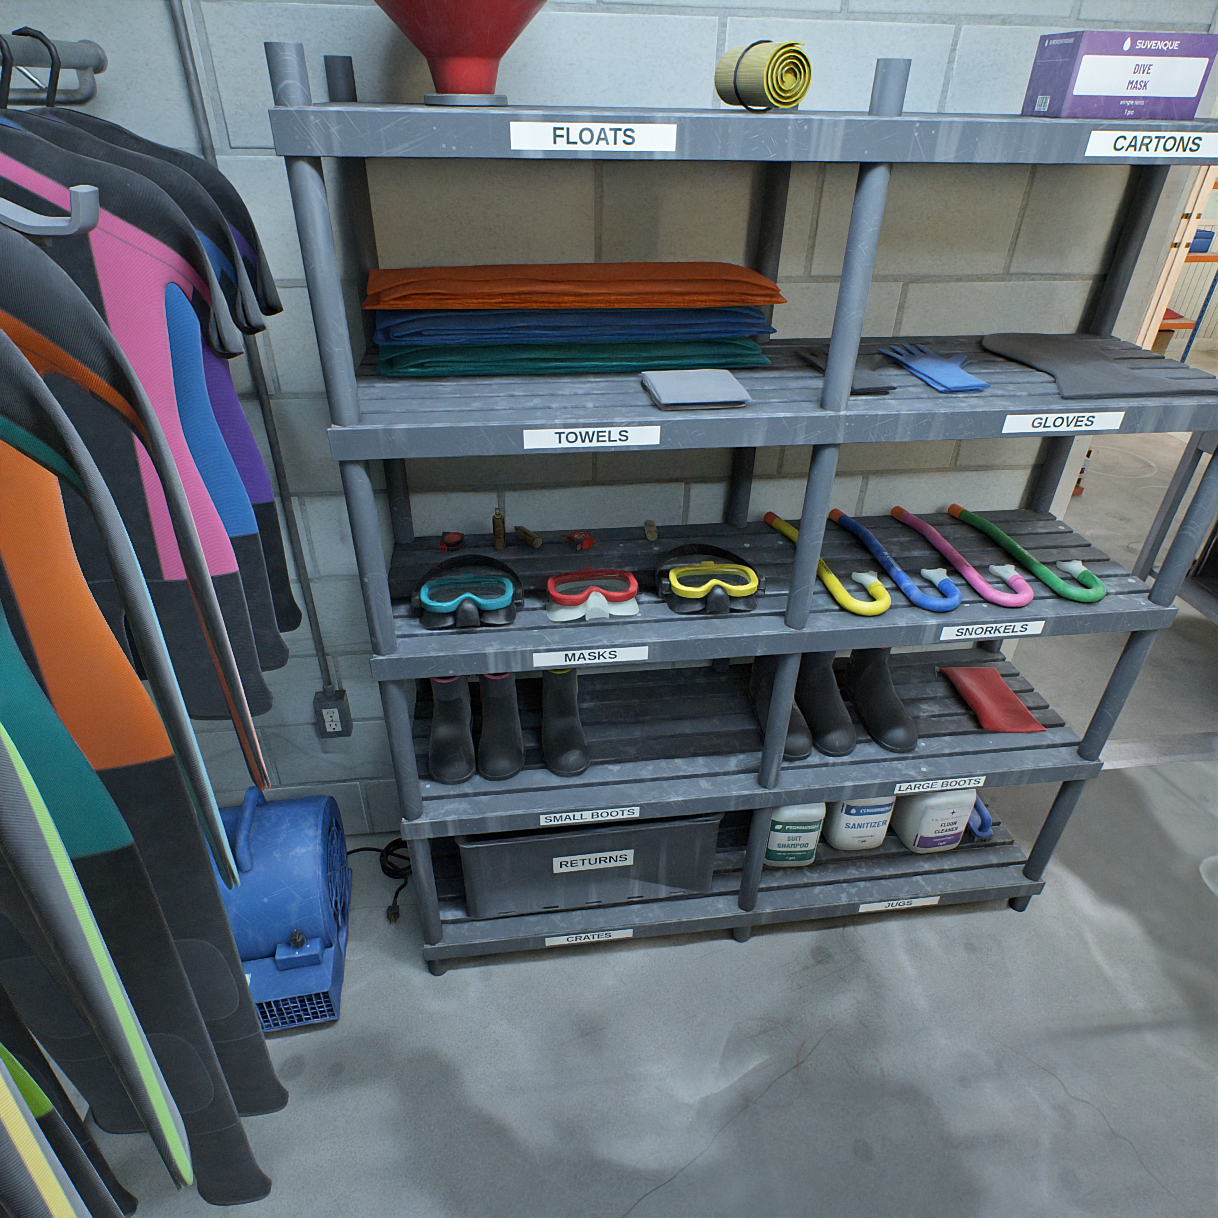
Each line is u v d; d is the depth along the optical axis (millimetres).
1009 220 1515
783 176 1378
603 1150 1537
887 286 1553
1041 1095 1636
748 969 1861
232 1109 1079
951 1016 1774
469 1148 1536
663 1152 1536
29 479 701
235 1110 1086
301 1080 1636
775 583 1551
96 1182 687
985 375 1373
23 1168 420
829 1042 1720
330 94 1238
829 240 1491
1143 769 2442
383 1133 1556
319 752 2000
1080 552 1680
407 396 1229
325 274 1008
